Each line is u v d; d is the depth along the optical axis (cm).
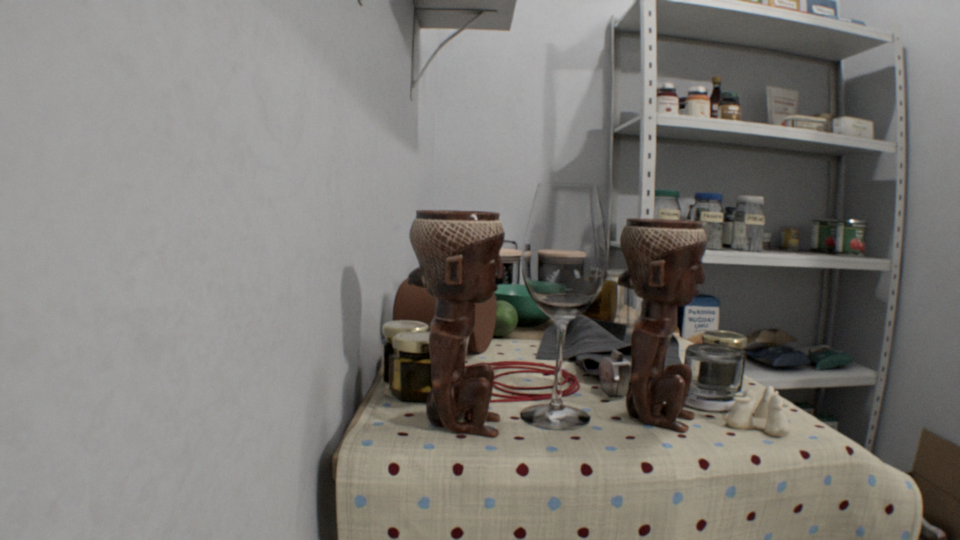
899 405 148.8
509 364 73.5
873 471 43.2
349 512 43.2
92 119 15.6
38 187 13.3
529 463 44.2
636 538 43.0
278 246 35.6
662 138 180.5
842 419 179.3
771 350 164.0
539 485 43.3
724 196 185.1
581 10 178.2
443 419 48.7
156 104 19.5
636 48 179.6
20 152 12.4
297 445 40.1
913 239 146.6
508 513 43.2
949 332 129.2
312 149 42.4
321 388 47.5
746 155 183.5
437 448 45.9
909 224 148.5
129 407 18.4
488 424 52.4
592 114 182.2
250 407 30.9
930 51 132.4
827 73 179.9
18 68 11.8
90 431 15.9
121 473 17.5
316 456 45.5
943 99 129.5
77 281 15.4
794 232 175.1
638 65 180.3
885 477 43.0
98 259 16.5
